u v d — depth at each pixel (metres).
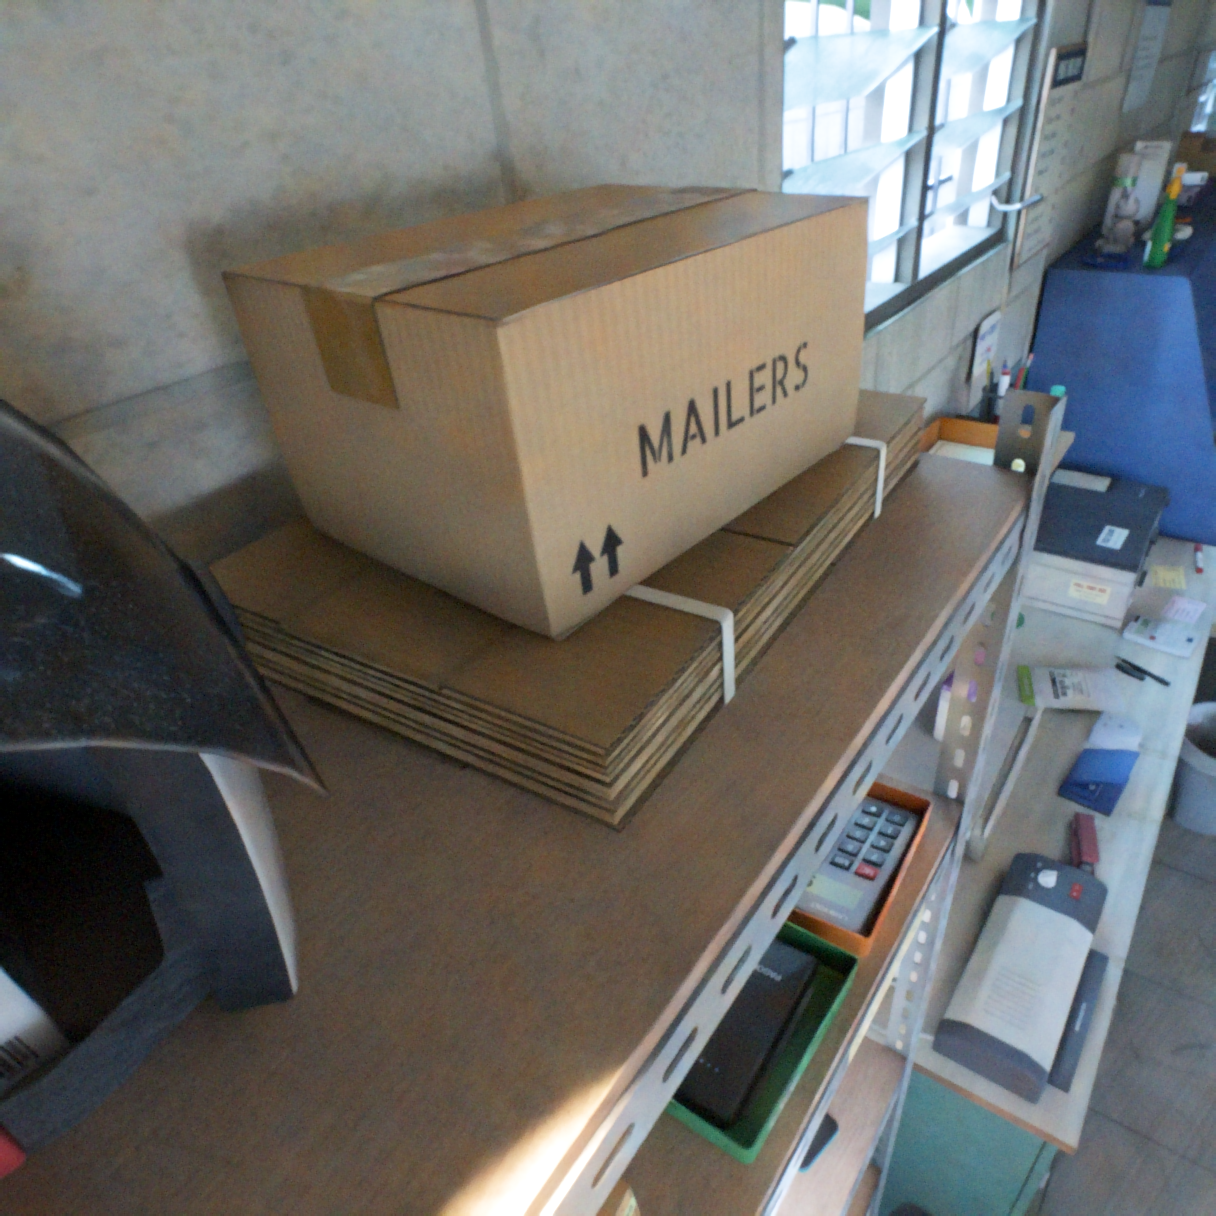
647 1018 0.259
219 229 0.465
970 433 1.657
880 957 0.626
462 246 0.369
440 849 0.319
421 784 0.348
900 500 0.529
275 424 0.402
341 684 0.372
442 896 0.301
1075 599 1.943
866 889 0.651
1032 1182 1.167
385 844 0.322
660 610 0.359
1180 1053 1.909
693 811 0.327
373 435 0.348
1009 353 2.111
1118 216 2.201
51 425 0.427
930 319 1.521
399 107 0.534
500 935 0.286
